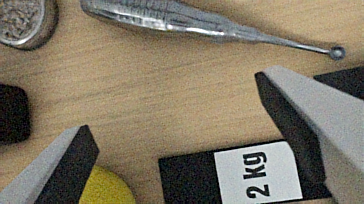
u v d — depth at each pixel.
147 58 0.260
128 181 0.256
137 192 0.254
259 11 0.241
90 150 0.076
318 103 0.051
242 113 0.239
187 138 0.247
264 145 0.228
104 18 0.244
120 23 0.242
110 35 0.269
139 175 0.254
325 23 0.230
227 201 0.231
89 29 0.274
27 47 0.277
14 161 0.282
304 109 0.051
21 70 0.287
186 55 0.252
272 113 0.066
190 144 0.246
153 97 0.256
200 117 0.246
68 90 0.274
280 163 0.225
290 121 0.052
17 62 0.289
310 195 0.219
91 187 0.204
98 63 0.270
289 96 0.057
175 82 0.253
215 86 0.245
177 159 0.243
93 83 0.269
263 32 0.231
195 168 0.239
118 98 0.263
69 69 0.276
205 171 0.237
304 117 0.051
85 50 0.273
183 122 0.249
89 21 0.275
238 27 0.229
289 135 0.056
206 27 0.229
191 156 0.240
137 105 0.259
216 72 0.246
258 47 0.240
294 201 0.221
